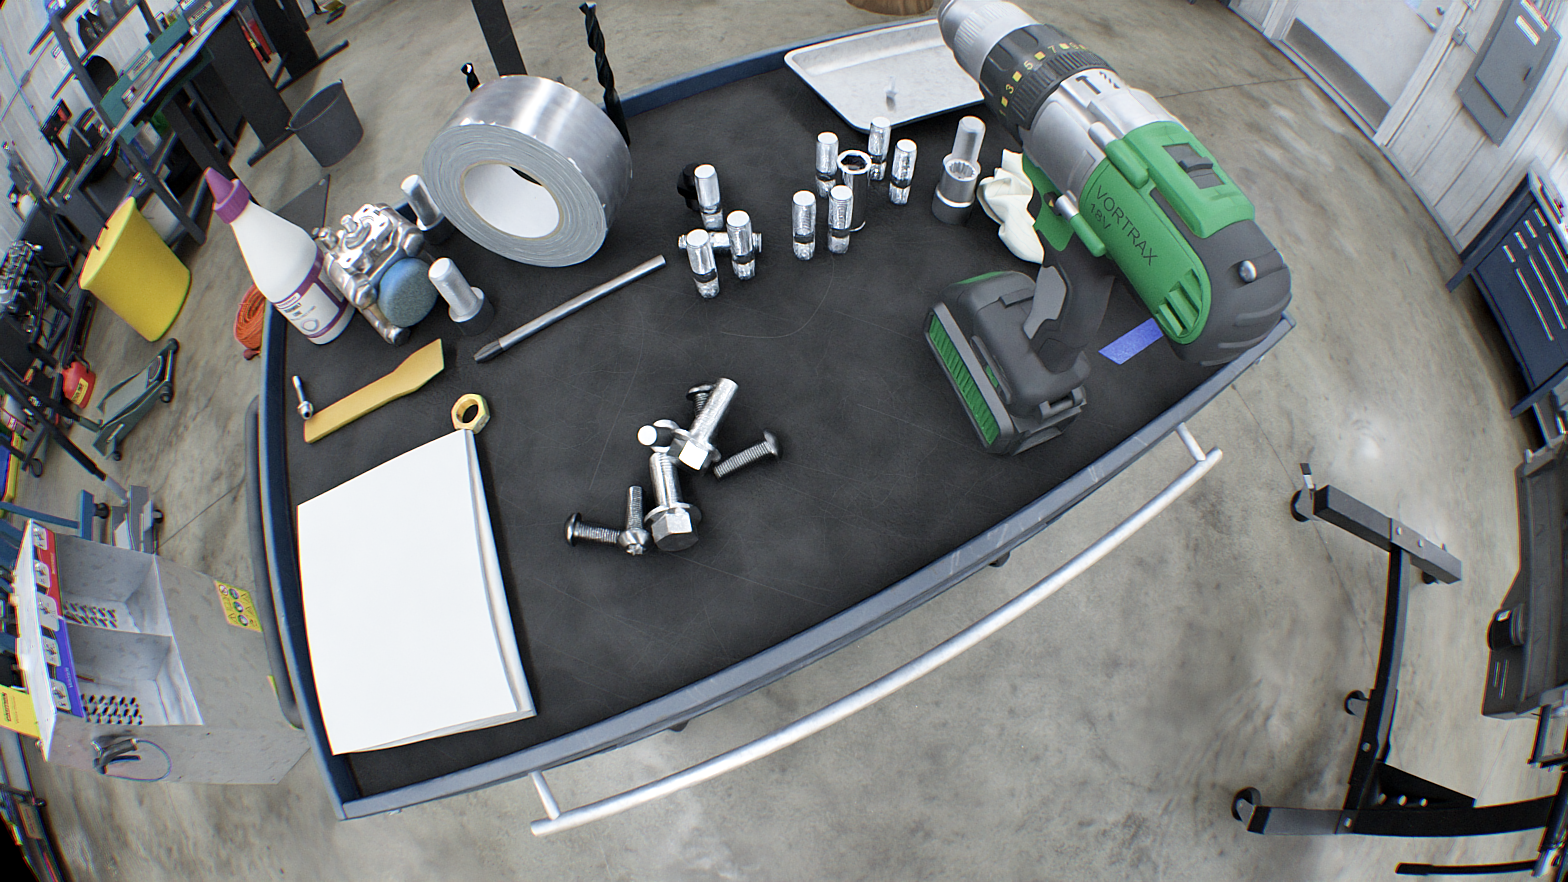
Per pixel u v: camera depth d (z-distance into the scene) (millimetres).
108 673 457
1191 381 384
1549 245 791
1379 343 1434
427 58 2100
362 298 338
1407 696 917
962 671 1091
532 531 341
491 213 384
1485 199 1378
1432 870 312
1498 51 742
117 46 1375
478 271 426
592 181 335
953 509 348
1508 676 368
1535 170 877
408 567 310
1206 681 1042
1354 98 2149
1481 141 1234
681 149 476
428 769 273
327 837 837
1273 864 795
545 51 2002
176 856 609
